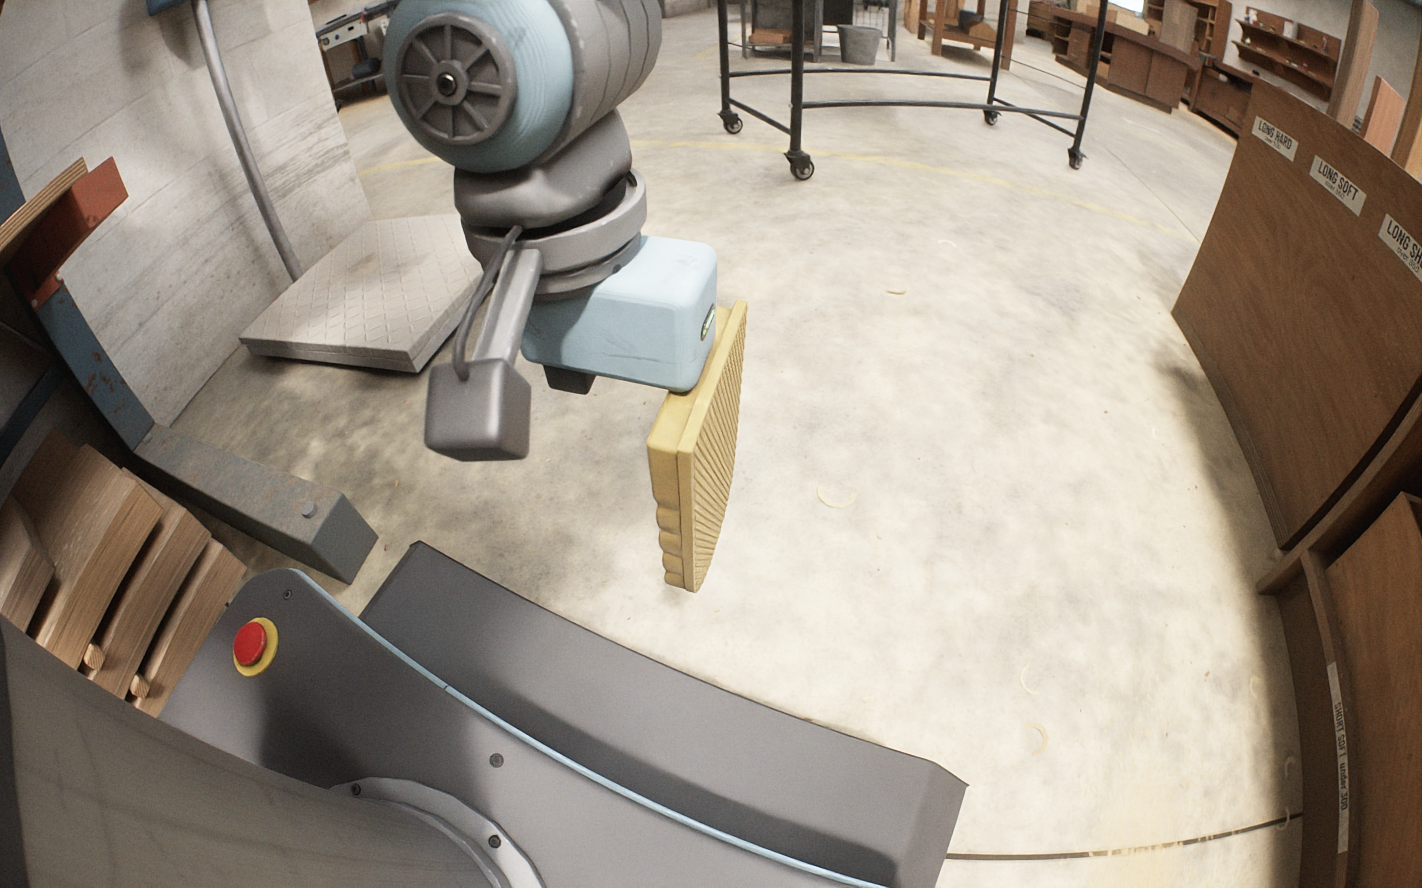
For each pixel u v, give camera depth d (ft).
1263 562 1.663
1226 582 1.648
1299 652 1.263
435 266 3.175
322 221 3.854
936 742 1.476
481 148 0.431
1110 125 7.310
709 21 15.944
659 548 2.026
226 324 3.131
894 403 2.463
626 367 0.711
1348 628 0.958
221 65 2.091
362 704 0.885
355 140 7.893
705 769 1.119
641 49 0.458
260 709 0.851
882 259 3.346
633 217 0.581
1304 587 1.337
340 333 2.772
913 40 13.087
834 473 2.214
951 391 2.502
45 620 0.744
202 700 0.842
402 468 2.354
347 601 1.892
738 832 1.016
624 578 1.948
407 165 5.806
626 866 0.709
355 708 0.878
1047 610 1.725
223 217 2.835
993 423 2.351
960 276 3.209
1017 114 6.685
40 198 0.523
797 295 3.078
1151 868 1.008
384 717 0.871
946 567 1.891
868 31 8.086
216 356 3.094
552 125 0.412
